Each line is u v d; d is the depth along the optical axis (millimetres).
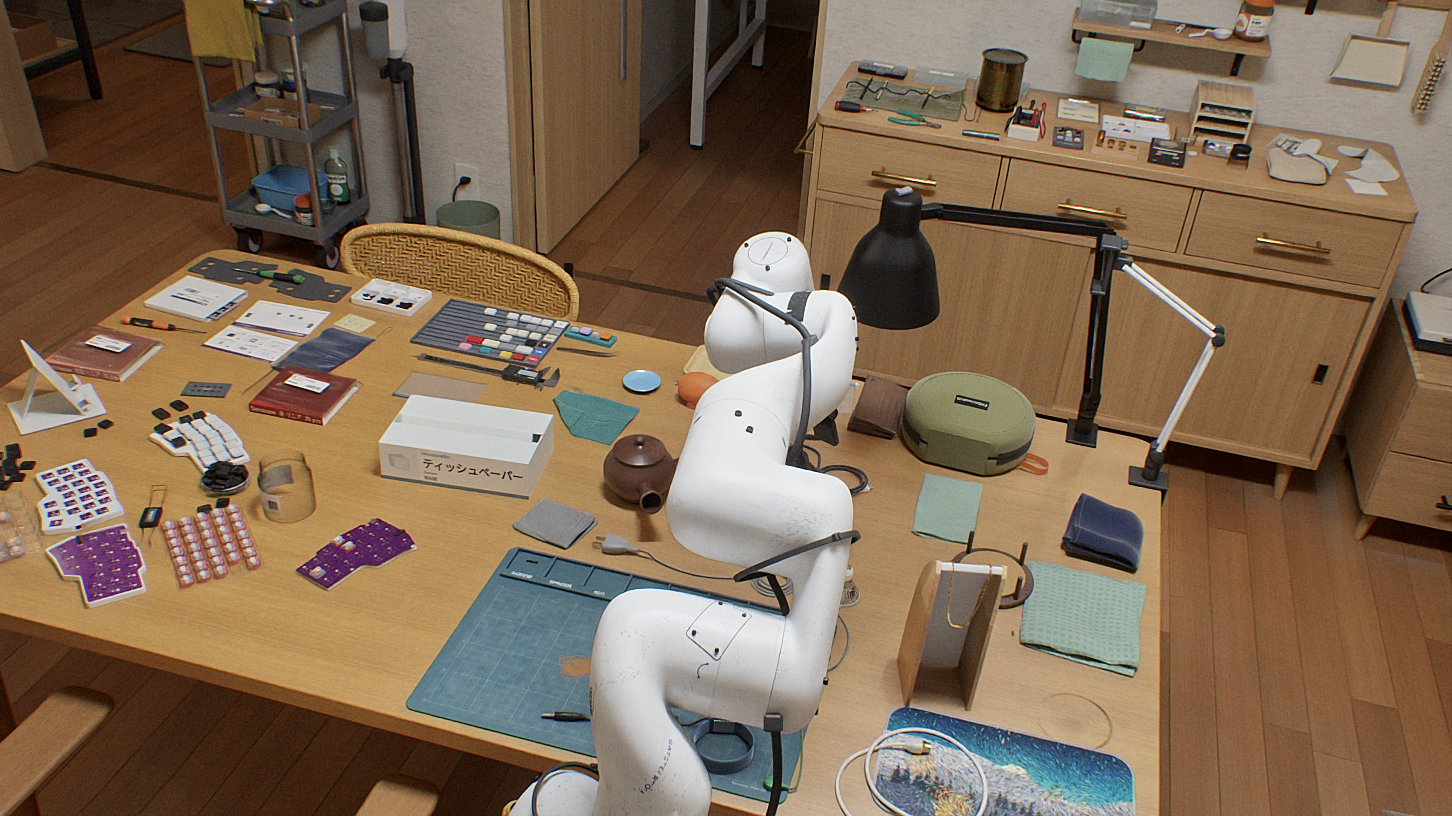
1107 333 3014
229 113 3530
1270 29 2933
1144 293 2937
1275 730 2504
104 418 1856
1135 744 1483
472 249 2298
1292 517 3092
